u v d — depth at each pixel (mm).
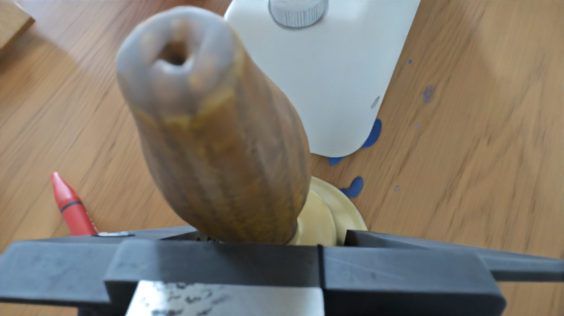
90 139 217
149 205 198
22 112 229
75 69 238
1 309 185
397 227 182
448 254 51
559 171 184
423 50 219
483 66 211
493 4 226
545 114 196
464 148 194
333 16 122
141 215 196
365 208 187
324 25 122
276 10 120
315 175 196
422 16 228
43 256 53
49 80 237
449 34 221
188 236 89
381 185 190
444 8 229
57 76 237
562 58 208
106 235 69
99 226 196
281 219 57
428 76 212
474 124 198
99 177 207
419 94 208
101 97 228
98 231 195
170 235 76
